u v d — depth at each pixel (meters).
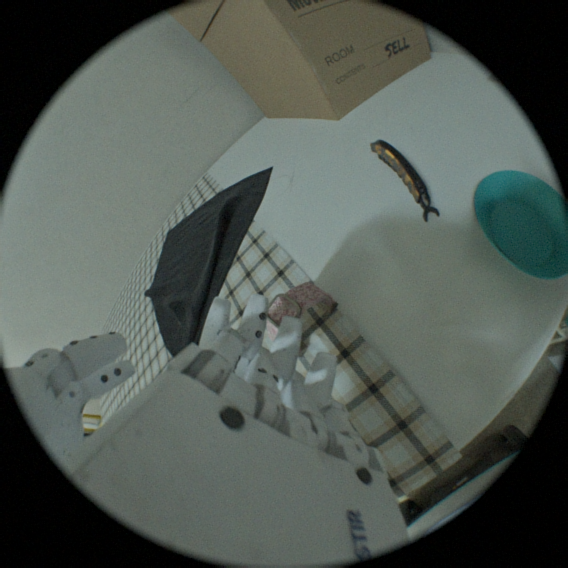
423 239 0.158
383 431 0.117
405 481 0.088
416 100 0.222
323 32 0.173
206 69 0.366
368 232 0.192
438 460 0.084
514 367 0.080
